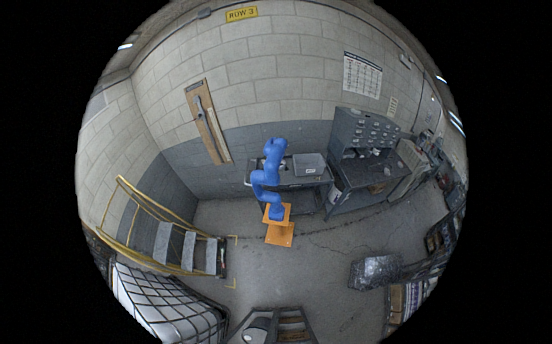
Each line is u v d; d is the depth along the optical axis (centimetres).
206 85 66.4
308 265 109.5
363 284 53.1
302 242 132.5
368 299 46.1
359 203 135.8
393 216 117.7
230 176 151.6
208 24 23.2
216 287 90.8
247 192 180.3
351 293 65.3
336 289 77.2
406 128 84.0
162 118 77.3
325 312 56.4
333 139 104.2
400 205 124.5
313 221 150.8
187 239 95.7
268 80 72.1
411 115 64.6
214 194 183.2
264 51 53.0
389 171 78.0
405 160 93.4
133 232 45.4
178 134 96.7
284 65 62.4
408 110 61.9
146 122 72.1
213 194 183.1
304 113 94.1
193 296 67.5
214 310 53.8
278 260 119.5
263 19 29.2
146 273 39.4
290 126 104.1
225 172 145.5
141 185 72.3
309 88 76.4
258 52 53.3
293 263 114.5
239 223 160.2
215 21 22.8
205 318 32.1
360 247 107.4
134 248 37.9
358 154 101.8
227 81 69.0
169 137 96.5
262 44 48.1
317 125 102.7
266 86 75.8
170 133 93.2
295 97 83.2
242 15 23.5
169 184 123.7
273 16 26.8
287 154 129.3
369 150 103.9
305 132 108.8
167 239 70.8
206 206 184.5
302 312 56.0
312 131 107.9
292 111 92.9
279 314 57.7
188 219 153.9
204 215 171.7
